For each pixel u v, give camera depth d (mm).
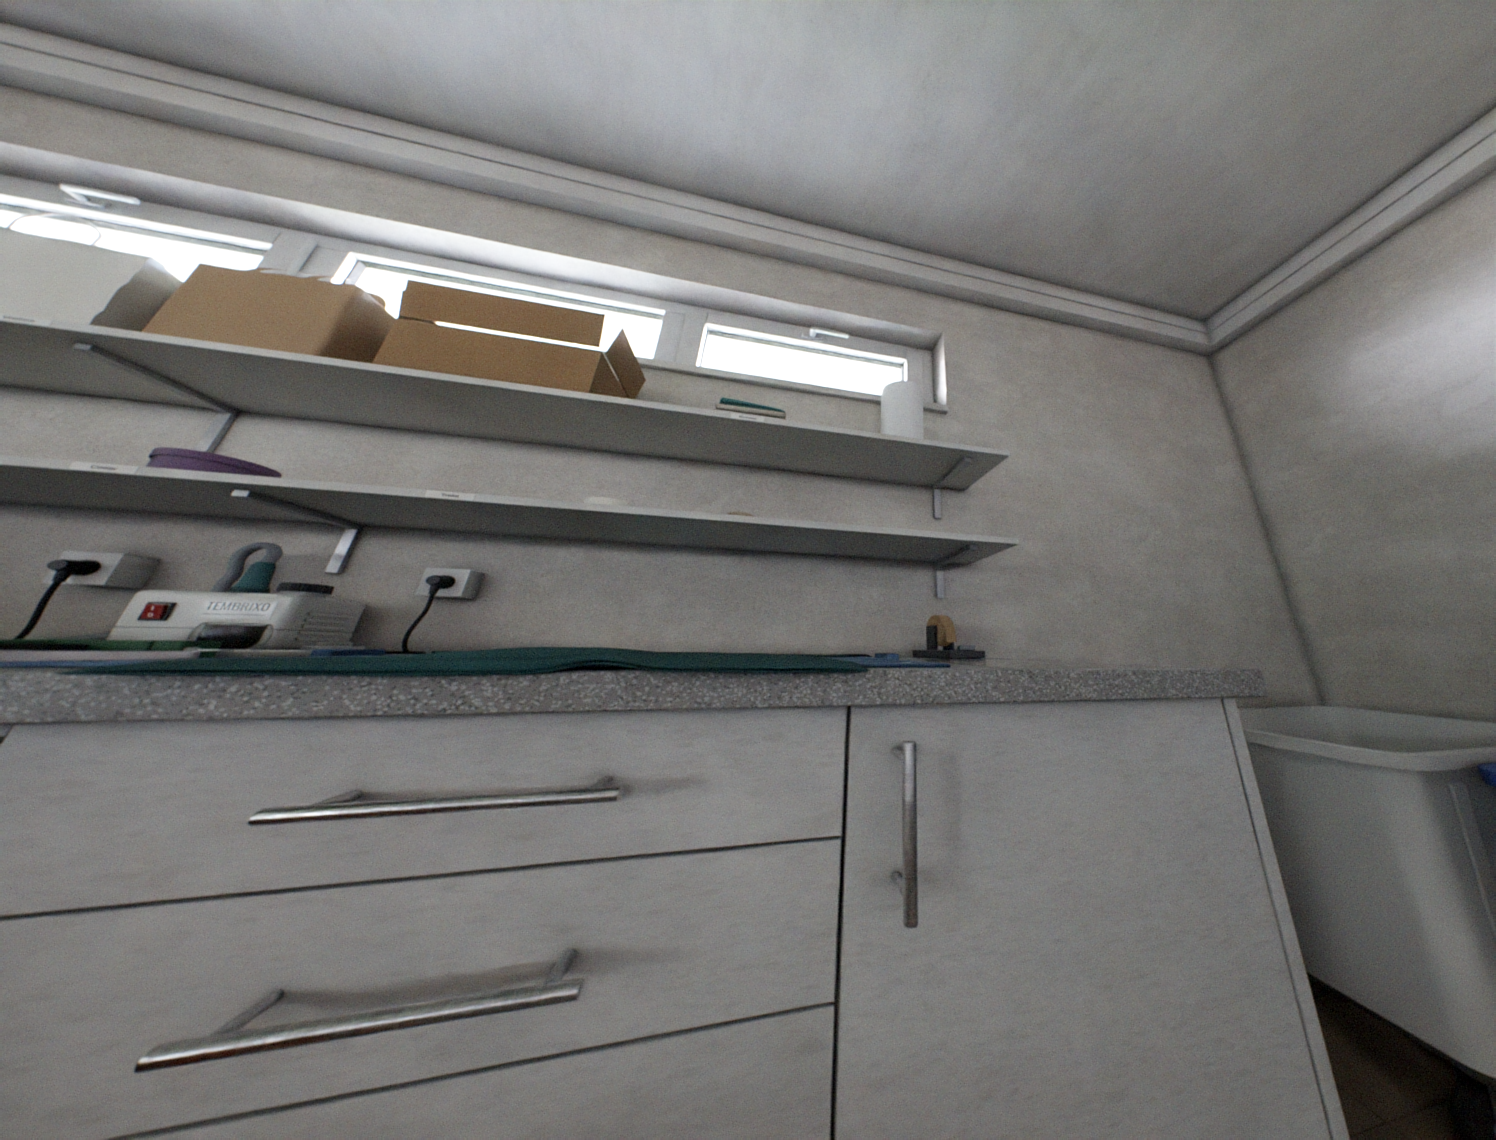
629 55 1065
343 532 901
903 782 361
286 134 1126
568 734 346
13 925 250
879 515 1236
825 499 1210
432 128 1219
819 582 1124
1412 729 1178
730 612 1042
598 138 1239
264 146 1146
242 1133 245
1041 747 441
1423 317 1283
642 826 338
